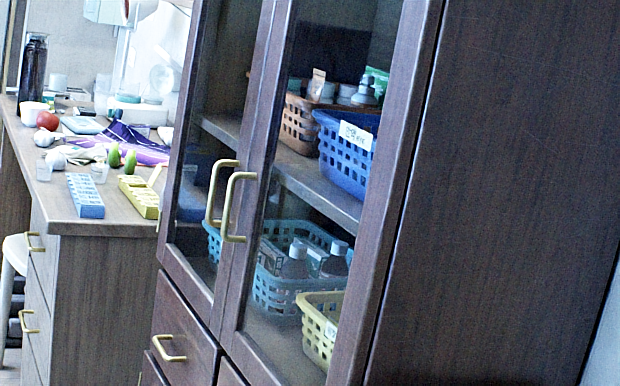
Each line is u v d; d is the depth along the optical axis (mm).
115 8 3077
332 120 1013
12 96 2561
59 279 1507
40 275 1680
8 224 2668
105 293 1557
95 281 1541
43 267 1645
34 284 1758
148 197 1621
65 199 1591
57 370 1559
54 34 4537
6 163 2606
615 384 951
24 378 1890
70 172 1793
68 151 1933
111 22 3087
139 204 1602
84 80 4698
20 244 2134
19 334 2407
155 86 2597
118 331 1593
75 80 4674
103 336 1582
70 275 1514
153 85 2838
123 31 3307
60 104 2565
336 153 1028
